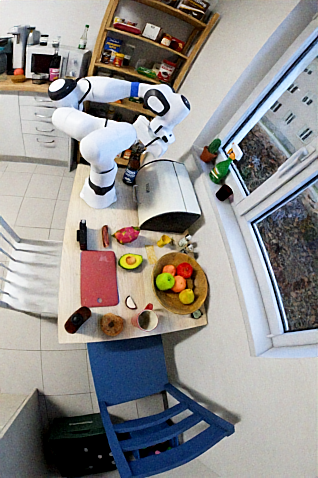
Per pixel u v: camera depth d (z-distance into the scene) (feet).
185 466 1.848
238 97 2.379
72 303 1.873
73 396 2.864
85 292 1.976
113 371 2.402
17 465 0.709
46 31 2.227
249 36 1.628
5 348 2.690
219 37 2.292
